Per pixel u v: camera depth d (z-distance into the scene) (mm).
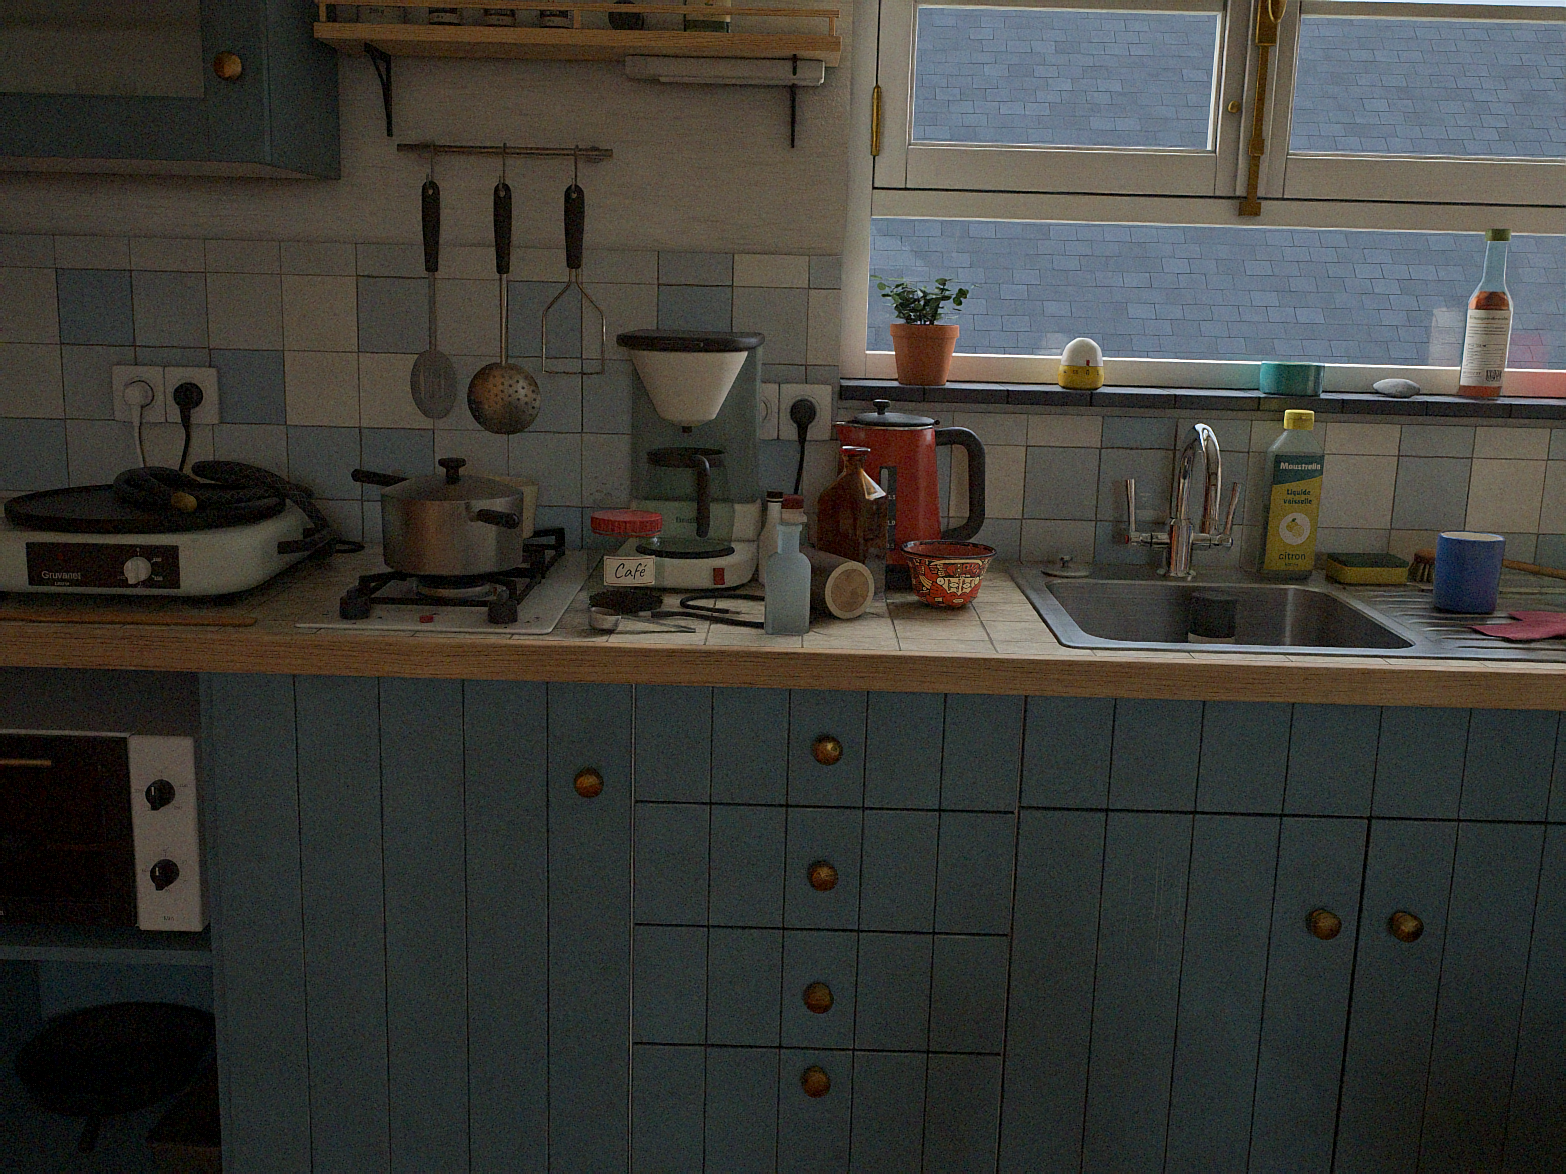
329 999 1811
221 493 1942
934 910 1788
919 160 2284
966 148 2281
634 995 1806
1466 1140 1830
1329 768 1742
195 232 2209
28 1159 2043
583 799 1759
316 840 1773
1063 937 1785
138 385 2210
